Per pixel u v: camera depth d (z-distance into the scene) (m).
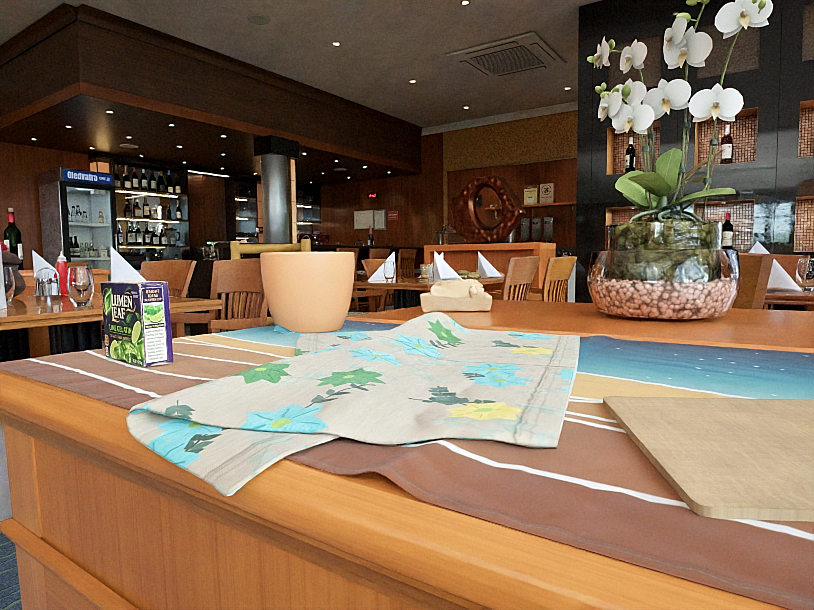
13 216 2.672
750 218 3.964
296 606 0.256
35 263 2.301
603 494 0.197
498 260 4.640
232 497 0.231
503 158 7.693
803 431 0.251
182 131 5.575
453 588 0.168
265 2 4.214
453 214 4.894
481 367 0.414
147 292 0.439
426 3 4.270
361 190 9.234
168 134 5.693
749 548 0.158
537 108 7.251
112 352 0.479
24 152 6.050
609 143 4.358
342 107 6.879
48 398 0.356
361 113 7.198
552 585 0.152
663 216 0.784
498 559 0.163
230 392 0.305
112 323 0.475
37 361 0.477
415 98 6.810
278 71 5.772
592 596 0.146
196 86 5.141
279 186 5.932
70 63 4.338
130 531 0.346
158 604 0.333
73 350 1.788
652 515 0.180
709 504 0.178
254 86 5.718
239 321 2.139
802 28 3.514
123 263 1.972
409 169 8.215
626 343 0.548
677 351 0.497
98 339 1.856
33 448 0.428
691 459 0.219
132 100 4.616
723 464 0.213
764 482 0.195
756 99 3.700
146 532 0.334
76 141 5.926
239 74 5.550
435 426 0.260
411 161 8.271
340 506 0.200
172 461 0.246
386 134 7.709
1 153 5.862
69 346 1.777
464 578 0.165
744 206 3.979
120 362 0.470
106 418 0.310
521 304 1.047
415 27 4.715
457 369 0.408
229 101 5.464
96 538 0.376
